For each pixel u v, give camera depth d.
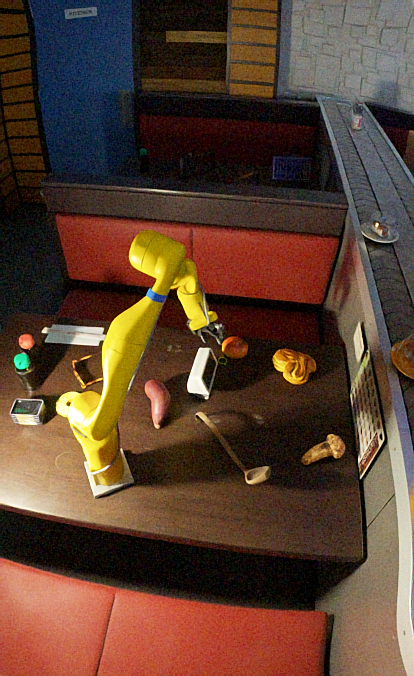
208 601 1.626
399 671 0.701
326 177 2.440
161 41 2.838
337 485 1.221
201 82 3.035
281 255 1.953
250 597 1.637
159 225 1.953
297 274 2.013
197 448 1.305
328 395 1.459
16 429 1.346
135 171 2.776
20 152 3.601
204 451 1.298
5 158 3.582
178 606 1.224
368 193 1.907
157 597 1.252
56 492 1.197
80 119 3.352
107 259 2.117
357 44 2.841
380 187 1.952
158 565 1.732
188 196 1.862
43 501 1.175
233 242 1.945
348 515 1.154
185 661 1.078
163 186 1.875
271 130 3.056
